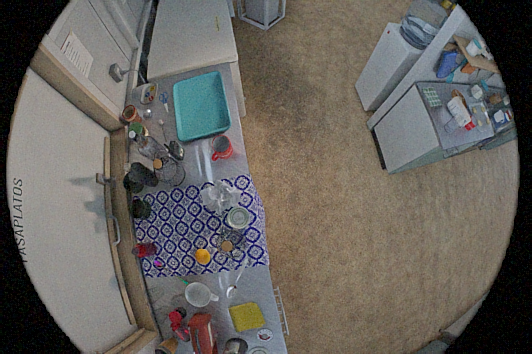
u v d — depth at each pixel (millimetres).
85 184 788
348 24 2413
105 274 764
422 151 1324
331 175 1963
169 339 821
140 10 1363
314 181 1953
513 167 1947
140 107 1143
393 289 1703
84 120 818
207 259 914
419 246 1789
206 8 1384
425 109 1192
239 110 1925
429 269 1724
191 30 1325
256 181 1958
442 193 1902
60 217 579
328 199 1916
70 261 566
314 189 1937
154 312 893
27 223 390
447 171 1955
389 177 1952
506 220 1762
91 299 600
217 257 965
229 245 778
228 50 1267
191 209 1014
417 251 1778
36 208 453
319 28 2377
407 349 1500
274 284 1758
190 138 1070
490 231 1755
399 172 1961
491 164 1966
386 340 1564
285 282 1761
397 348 1520
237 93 1667
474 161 1978
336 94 2148
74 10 549
